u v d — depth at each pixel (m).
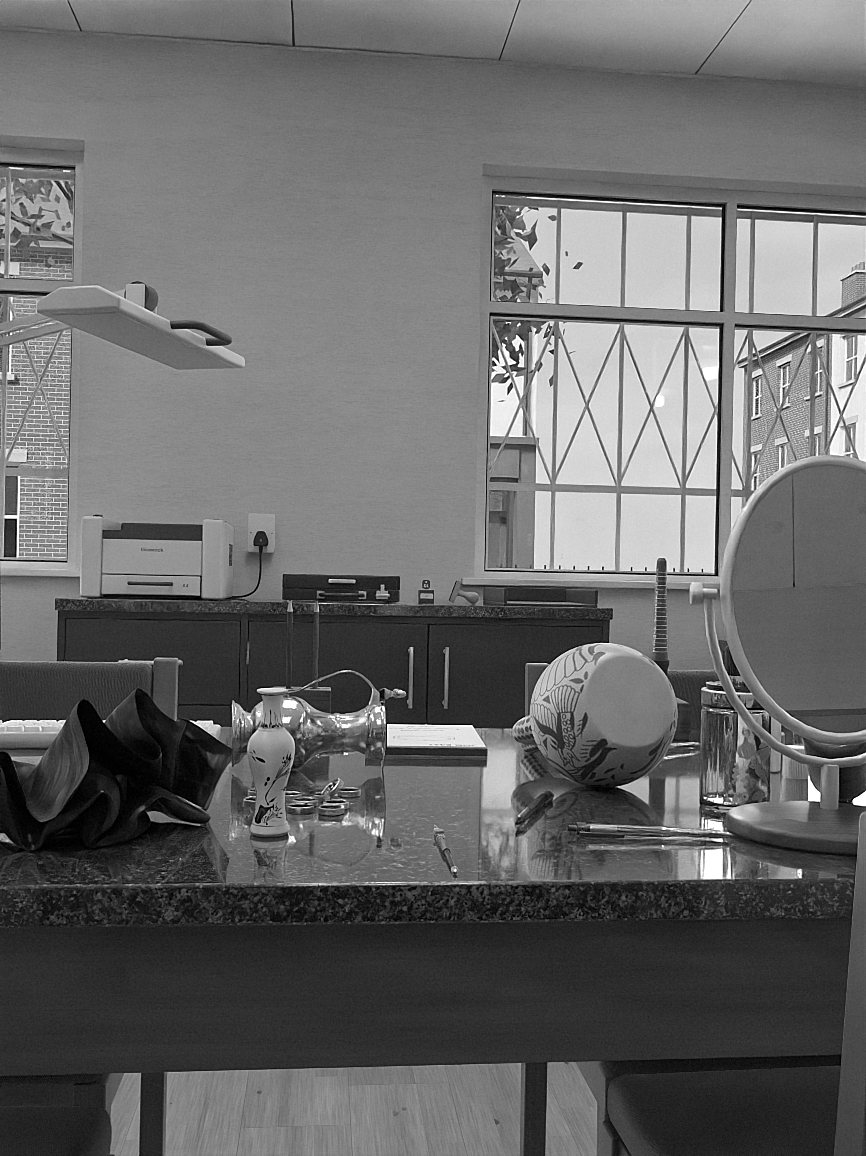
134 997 0.767
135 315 1.164
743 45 3.095
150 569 2.733
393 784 1.136
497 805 1.040
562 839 0.908
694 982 0.809
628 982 0.804
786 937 0.816
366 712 1.211
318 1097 2.018
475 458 3.226
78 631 2.684
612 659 1.096
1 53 3.086
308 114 3.174
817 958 0.819
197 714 2.714
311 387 3.177
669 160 3.285
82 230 3.110
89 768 0.855
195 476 3.143
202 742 0.936
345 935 0.782
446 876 0.788
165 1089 1.582
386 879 0.777
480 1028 0.793
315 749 1.193
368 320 3.193
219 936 0.773
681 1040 0.808
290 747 0.899
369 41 3.118
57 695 1.574
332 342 3.183
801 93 3.327
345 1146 1.846
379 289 3.196
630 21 2.974
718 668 0.949
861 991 0.609
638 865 0.830
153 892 0.752
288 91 3.168
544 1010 0.797
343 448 3.187
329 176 3.181
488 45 3.127
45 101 3.098
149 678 1.595
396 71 3.200
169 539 2.738
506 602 2.830
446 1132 1.900
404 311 3.204
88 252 3.111
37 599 3.099
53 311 1.151
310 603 2.731
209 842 0.874
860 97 3.347
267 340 3.163
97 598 2.720
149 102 3.128
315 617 1.490
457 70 3.219
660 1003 0.806
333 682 2.749
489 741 1.453
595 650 1.116
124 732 0.880
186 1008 0.771
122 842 0.858
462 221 3.221
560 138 3.251
